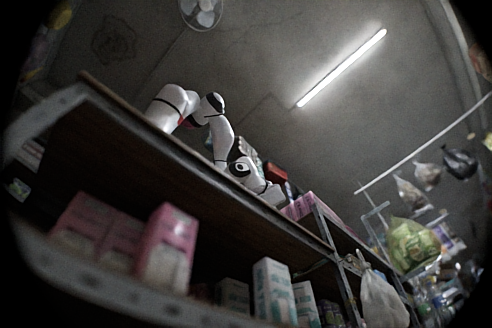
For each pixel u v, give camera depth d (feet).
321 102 8.456
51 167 1.767
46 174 1.806
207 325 1.018
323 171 10.458
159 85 7.702
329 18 6.779
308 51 7.360
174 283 1.214
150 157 1.777
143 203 2.069
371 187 11.296
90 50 6.789
